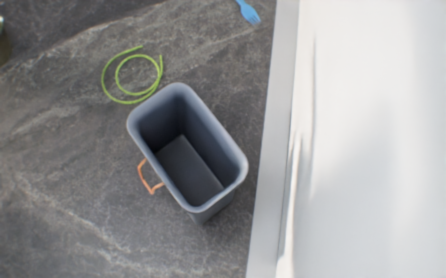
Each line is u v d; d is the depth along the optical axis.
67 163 1.016
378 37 0.302
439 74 0.185
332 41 0.521
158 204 0.981
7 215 0.969
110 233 0.957
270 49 1.127
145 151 0.872
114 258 0.937
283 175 1.007
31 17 1.173
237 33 1.145
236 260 0.937
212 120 0.898
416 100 0.213
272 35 1.143
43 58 1.122
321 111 0.555
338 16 0.492
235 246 0.948
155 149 1.010
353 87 0.374
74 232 0.957
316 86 0.634
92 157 1.021
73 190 0.992
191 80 1.094
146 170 1.010
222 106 1.068
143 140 0.903
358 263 0.286
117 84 1.088
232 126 1.049
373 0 0.325
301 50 0.966
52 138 1.039
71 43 1.138
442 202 0.168
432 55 0.195
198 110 0.913
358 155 0.328
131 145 1.032
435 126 0.184
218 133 0.893
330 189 0.428
